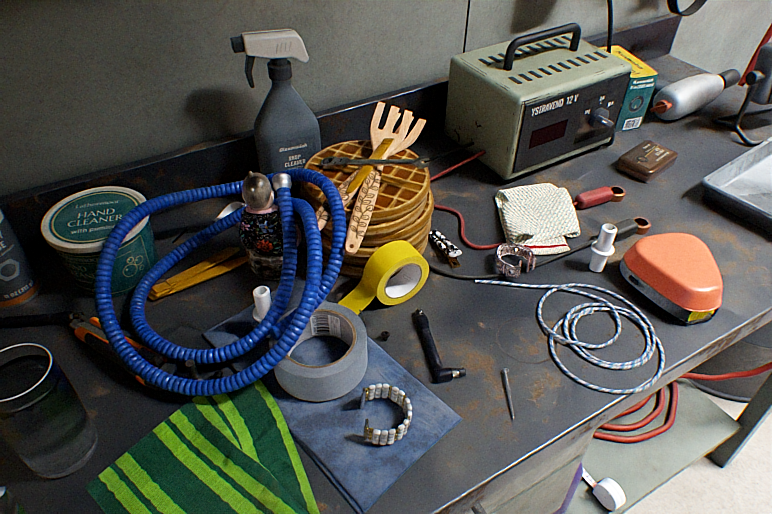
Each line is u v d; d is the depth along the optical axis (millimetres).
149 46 782
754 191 966
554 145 963
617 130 1100
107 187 800
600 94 948
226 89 872
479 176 996
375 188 758
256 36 762
